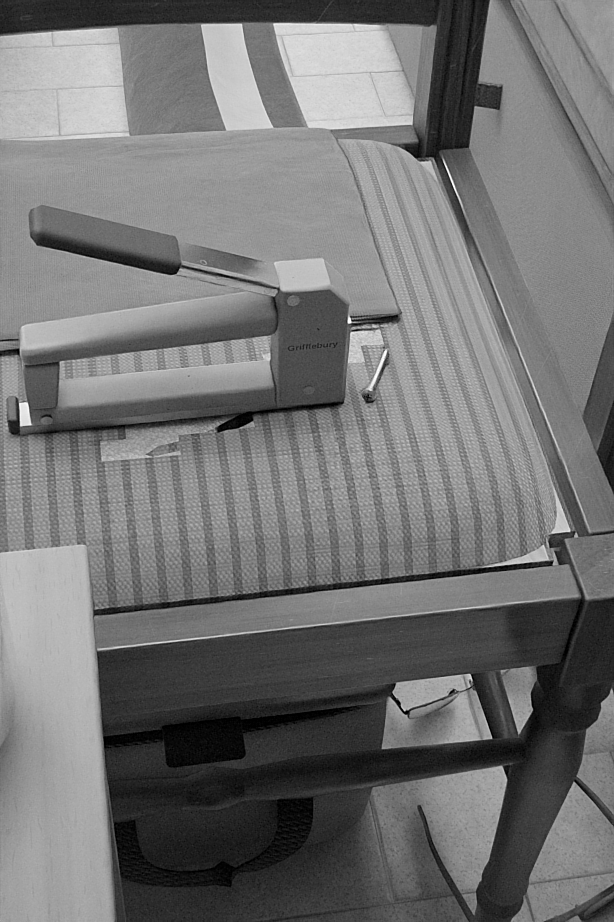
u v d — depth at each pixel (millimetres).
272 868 1014
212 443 675
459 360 729
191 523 648
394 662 674
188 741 848
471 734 1099
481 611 653
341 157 842
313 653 656
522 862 882
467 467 677
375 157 850
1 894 390
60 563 471
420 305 754
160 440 677
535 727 777
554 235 1189
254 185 810
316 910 993
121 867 919
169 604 648
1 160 829
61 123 1646
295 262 642
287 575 655
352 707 881
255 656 649
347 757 781
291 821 916
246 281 623
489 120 1347
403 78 1747
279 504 658
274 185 811
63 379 673
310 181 814
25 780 415
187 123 1441
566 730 753
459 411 701
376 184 828
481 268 832
